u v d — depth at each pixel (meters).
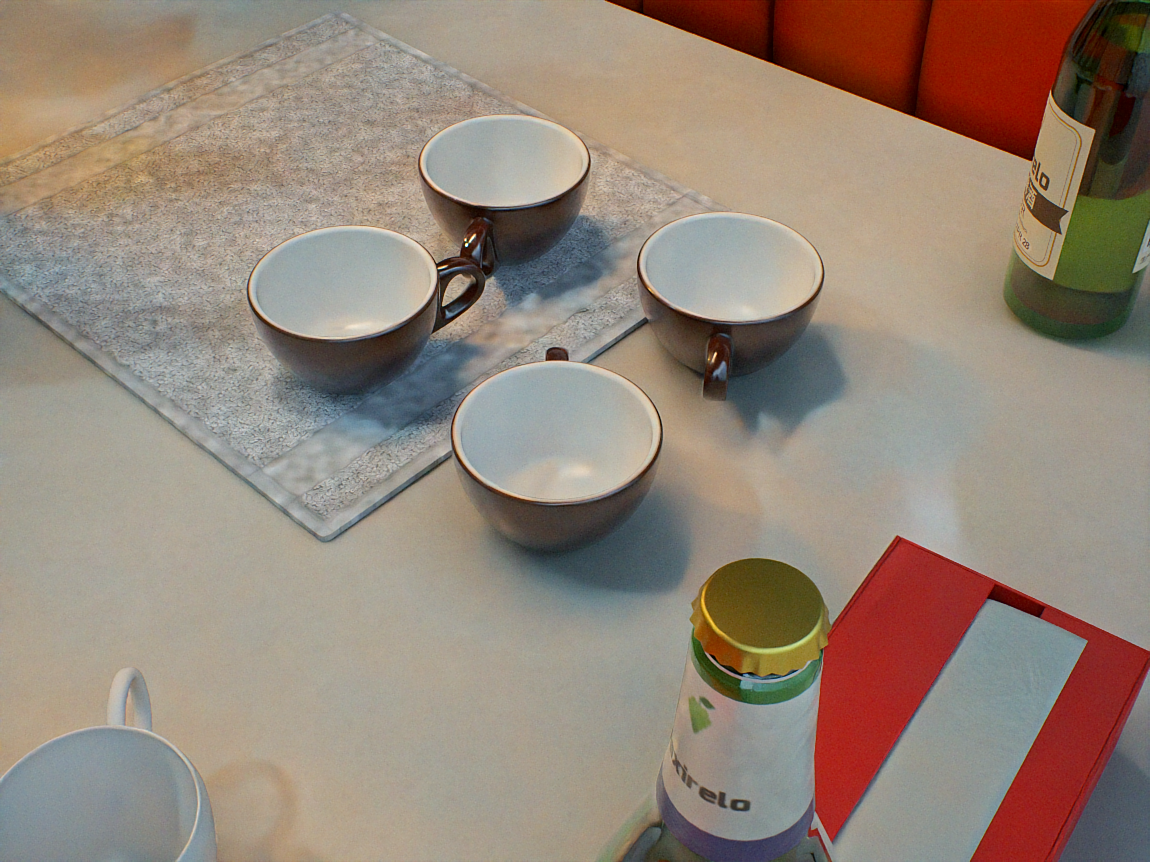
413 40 1.078
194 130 0.979
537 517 0.659
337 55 1.053
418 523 0.725
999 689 0.574
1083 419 0.783
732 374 0.787
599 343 0.820
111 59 1.056
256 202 0.919
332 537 0.717
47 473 0.749
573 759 0.626
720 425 0.778
